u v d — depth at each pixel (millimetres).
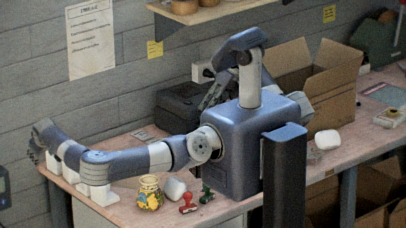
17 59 4107
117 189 4116
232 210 3976
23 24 4073
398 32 5073
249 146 3464
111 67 4395
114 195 4034
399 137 4468
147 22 4437
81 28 4242
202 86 4543
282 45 4612
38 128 3494
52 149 3424
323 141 4353
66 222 4408
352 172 4400
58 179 4203
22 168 4283
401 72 5071
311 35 5053
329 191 5083
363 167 5043
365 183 5017
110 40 4348
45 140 3454
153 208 3952
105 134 4489
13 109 4169
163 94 4482
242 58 3453
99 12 4271
